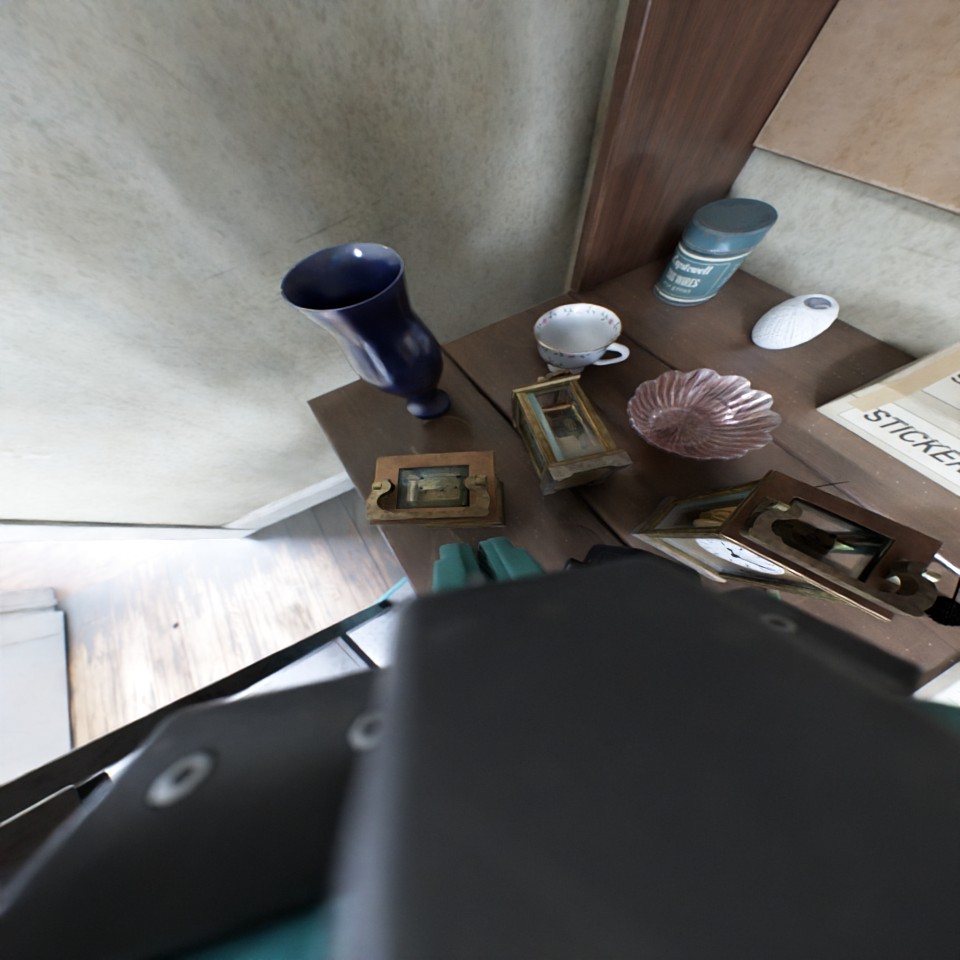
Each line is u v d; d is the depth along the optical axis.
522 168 0.389
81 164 0.249
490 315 0.611
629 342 0.325
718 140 0.254
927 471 0.235
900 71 0.196
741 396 0.284
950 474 0.225
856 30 0.200
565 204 0.459
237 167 0.286
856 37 0.201
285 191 0.315
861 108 0.216
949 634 0.200
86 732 0.917
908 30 0.186
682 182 0.278
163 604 1.045
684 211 0.311
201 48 0.225
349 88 0.271
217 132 0.263
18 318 0.318
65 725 0.918
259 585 1.029
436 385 0.260
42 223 0.268
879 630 0.205
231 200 0.305
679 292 0.320
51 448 0.472
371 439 0.318
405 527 0.275
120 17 0.203
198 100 0.244
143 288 0.339
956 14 0.173
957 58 0.180
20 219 0.261
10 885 0.160
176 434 0.552
